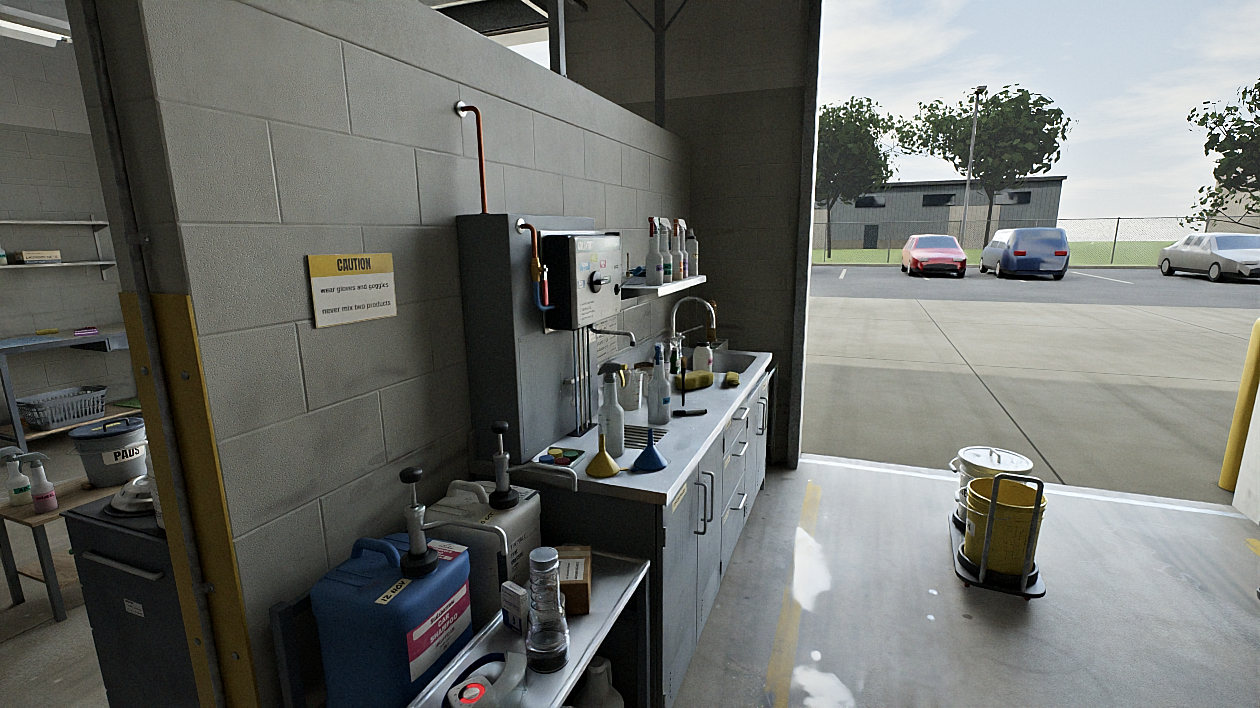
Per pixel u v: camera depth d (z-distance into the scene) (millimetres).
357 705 1186
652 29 3429
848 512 3316
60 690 2066
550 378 1892
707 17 3638
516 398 1716
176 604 1284
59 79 4668
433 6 4036
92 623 1449
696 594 2039
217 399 1078
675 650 1818
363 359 1392
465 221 1658
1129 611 2431
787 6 3461
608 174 2644
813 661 2167
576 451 1834
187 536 1131
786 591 2592
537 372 1810
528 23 4018
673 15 3370
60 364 4793
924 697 1994
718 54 3658
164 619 1316
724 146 3756
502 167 1873
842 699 1989
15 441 4172
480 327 1713
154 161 981
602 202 2604
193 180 1013
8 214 4443
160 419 1116
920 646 2239
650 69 3832
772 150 3653
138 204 1020
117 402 5063
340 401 1339
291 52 1168
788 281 3778
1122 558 2823
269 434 1178
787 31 3488
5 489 3743
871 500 3461
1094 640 2262
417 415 1579
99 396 4578
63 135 4714
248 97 1094
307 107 1210
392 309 1460
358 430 1392
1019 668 2122
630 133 2854
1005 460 2860
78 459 4242
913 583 2641
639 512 1613
